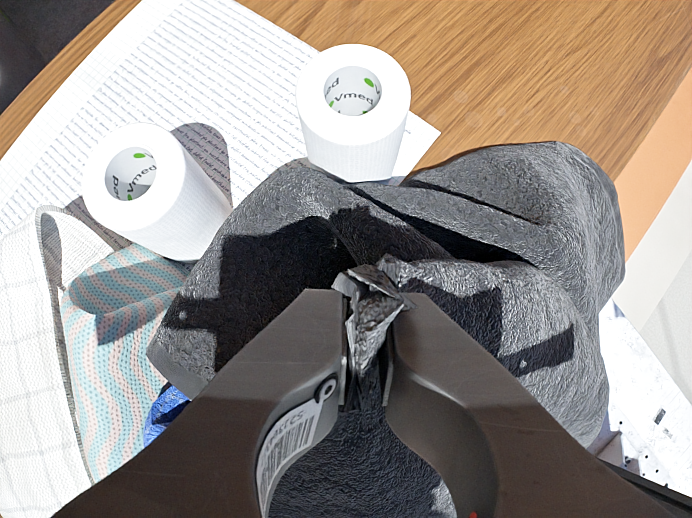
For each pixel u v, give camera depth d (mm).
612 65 254
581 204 220
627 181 277
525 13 260
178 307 174
